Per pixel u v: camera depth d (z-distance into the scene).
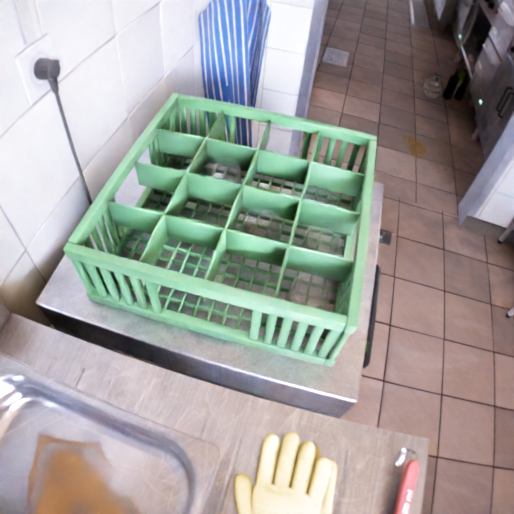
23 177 0.579
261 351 0.592
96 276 0.547
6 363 0.451
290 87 1.673
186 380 0.555
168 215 0.563
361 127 2.439
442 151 2.398
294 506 0.455
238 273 0.648
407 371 1.530
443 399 1.469
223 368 0.580
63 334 0.573
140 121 0.932
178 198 0.606
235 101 1.362
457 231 1.999
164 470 0.460
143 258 0.523
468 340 1.631
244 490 0.461
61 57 0.571
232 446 0.509
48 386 0.445
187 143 0.686
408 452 0.520
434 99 2.789
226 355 0.583
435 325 1.662
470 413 1.441
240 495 0.457
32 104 0.545
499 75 2.094
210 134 0.683
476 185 1.898
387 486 0.491
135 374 0.552
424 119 2.596
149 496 0.439
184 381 0.554
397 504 0.453
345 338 0.507
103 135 0.786
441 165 2.311
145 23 0.791
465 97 2.856
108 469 0.451
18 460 0.439
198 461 0.416
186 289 0.500
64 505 0.416
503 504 1.232
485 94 2.314
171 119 0.738
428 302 1.727
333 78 2.779
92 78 0.679
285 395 0.607
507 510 1.218
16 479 0.424
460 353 1.592
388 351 1.575
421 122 2.568
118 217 0.593
